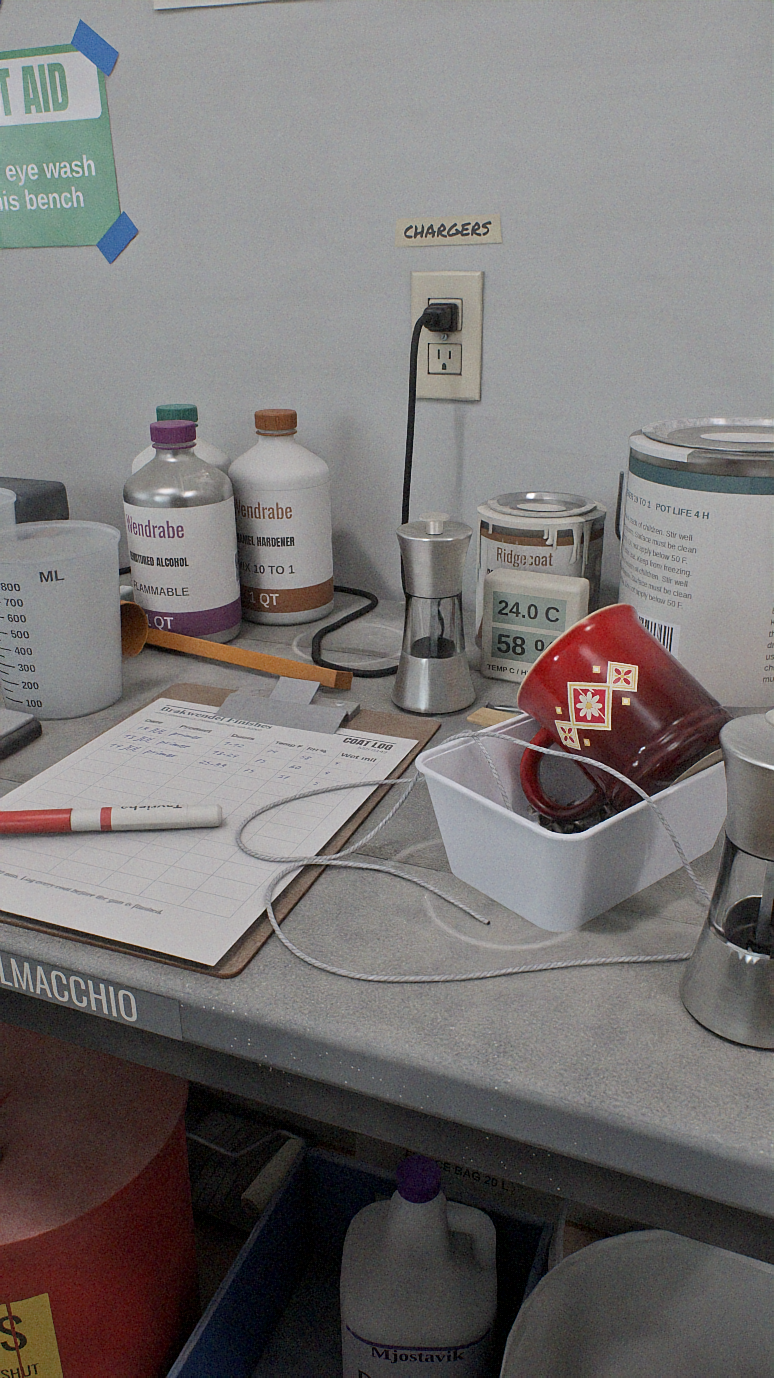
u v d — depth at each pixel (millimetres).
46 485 1086
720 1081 448
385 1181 1144
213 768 708
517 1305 1142
